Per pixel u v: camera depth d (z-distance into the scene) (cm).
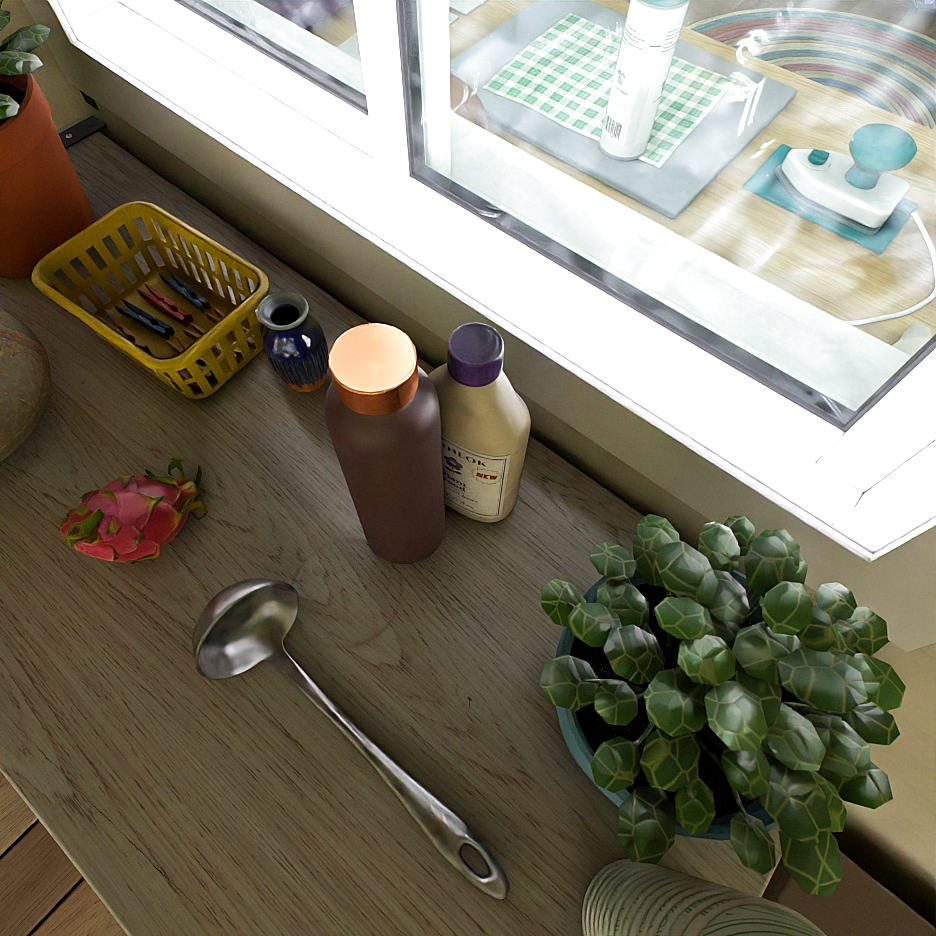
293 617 55.3
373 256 64.1
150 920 46.7
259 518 61.4
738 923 26.9
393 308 70.1
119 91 77.1
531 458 64.9
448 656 55.5
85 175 83.9
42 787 50.6
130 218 69.5
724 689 31.5
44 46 83.1
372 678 54.6
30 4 76.8
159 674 54.6
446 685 54.4
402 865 48.3
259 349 69.6
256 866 48.2
